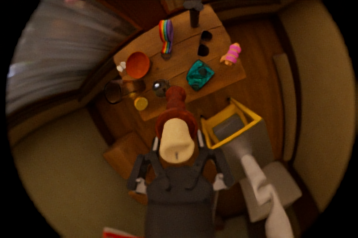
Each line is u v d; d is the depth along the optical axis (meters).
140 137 1.333
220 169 0.114
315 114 0.546
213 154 0.139
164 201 0.087
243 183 1.158
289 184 0.696
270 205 0.512
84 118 1.043
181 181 0.108
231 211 1.943
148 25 0.426
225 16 0.618
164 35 0.338
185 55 0.424
